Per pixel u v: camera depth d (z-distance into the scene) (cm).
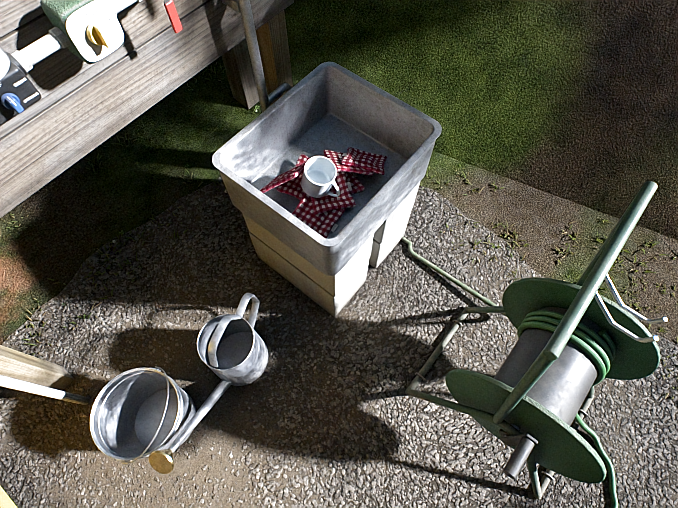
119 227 169.5
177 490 129.0
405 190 122.6
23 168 85.3
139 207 173.7
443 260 163.4
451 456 133.5
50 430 136.2
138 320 152.4
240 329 147.4
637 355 103.8
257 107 198.1
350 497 128.4
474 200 176.0
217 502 127.7
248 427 136.9
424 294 157.3
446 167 183.3
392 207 122.2
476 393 105.2
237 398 140.8
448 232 168.9
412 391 137.5
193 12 95.4
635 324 96.3
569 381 99.5
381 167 123.5
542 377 100.0
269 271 161.1
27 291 157.4
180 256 163.6
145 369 122.7
